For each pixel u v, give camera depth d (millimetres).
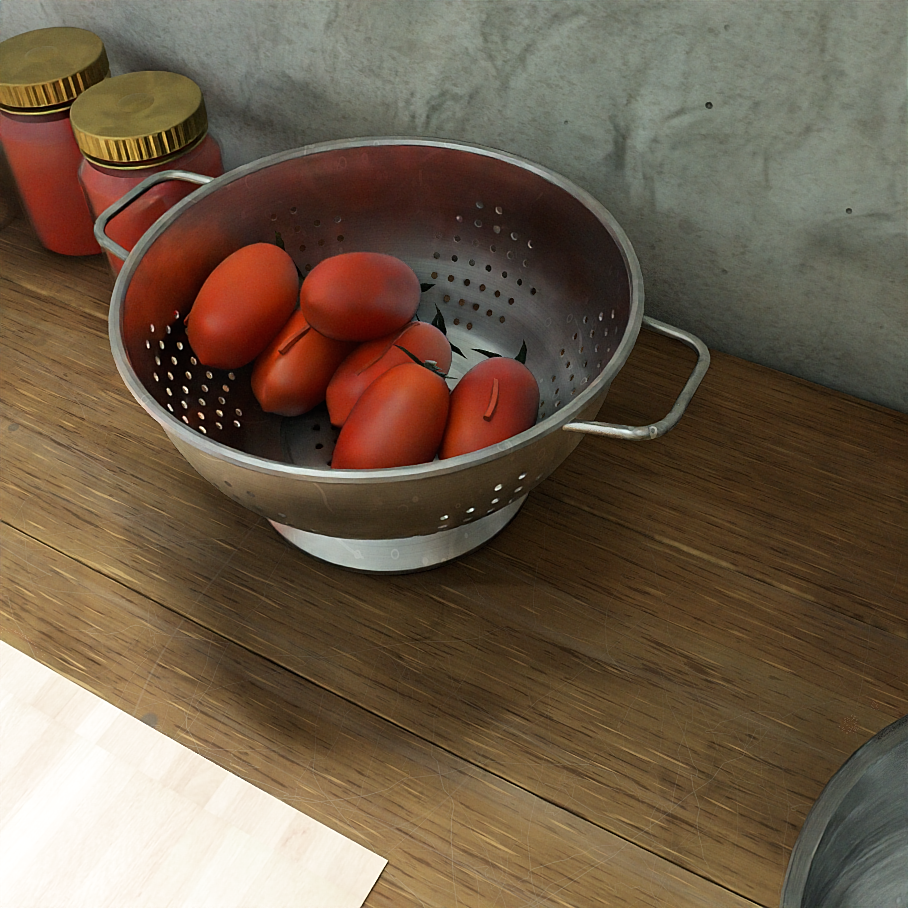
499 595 497
